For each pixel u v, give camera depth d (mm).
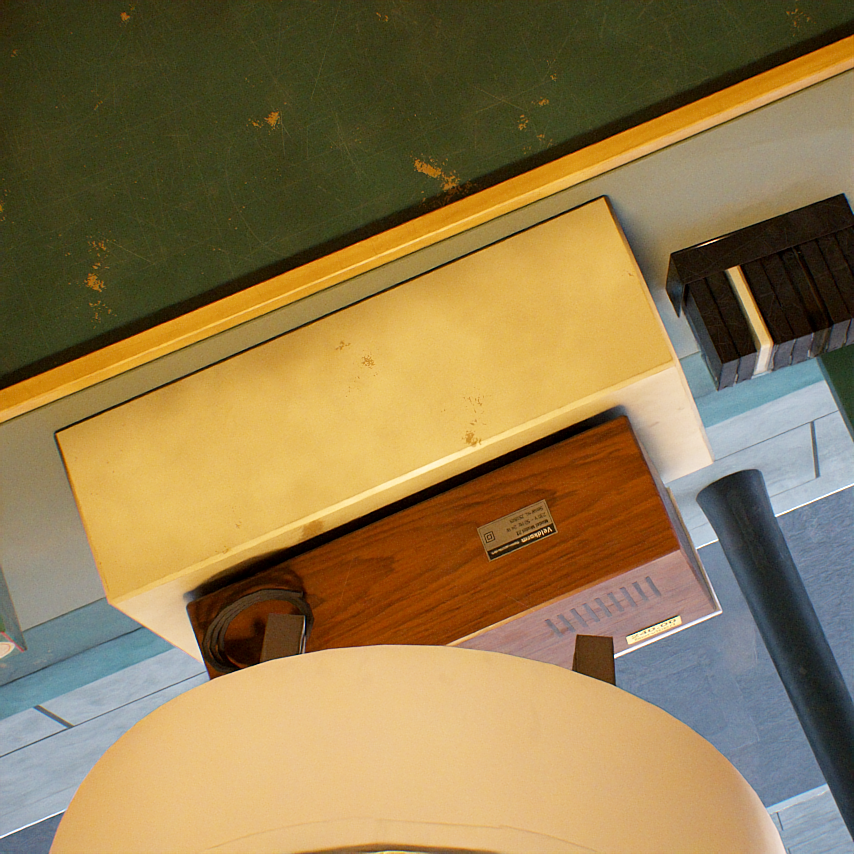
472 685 241
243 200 2063
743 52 2033
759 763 7737
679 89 2032
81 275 2065
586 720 240
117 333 2044
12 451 2096
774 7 2041
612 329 2021
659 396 2060
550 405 2012
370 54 2084
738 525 4848
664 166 2053
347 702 237
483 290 2051
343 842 197
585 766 233
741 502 4855
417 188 2042
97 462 2071
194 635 2184
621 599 2061
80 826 238
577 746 235
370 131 2064
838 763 4692
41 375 2030
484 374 2030
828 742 4706
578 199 2050
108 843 230
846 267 2225
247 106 2088
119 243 2068
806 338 2211
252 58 2100
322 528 2052
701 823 234
